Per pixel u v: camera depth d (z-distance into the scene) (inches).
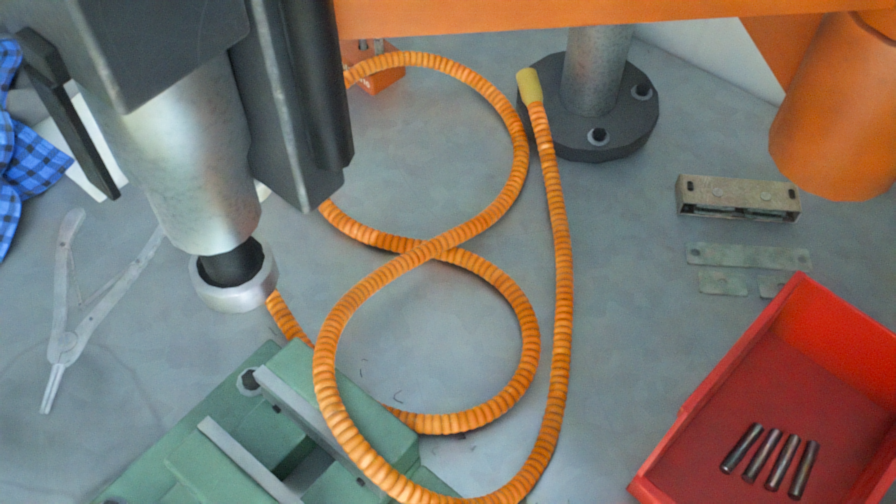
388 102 26.78
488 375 21.06
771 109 26.65
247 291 12.90
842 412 20.12
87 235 23.61
